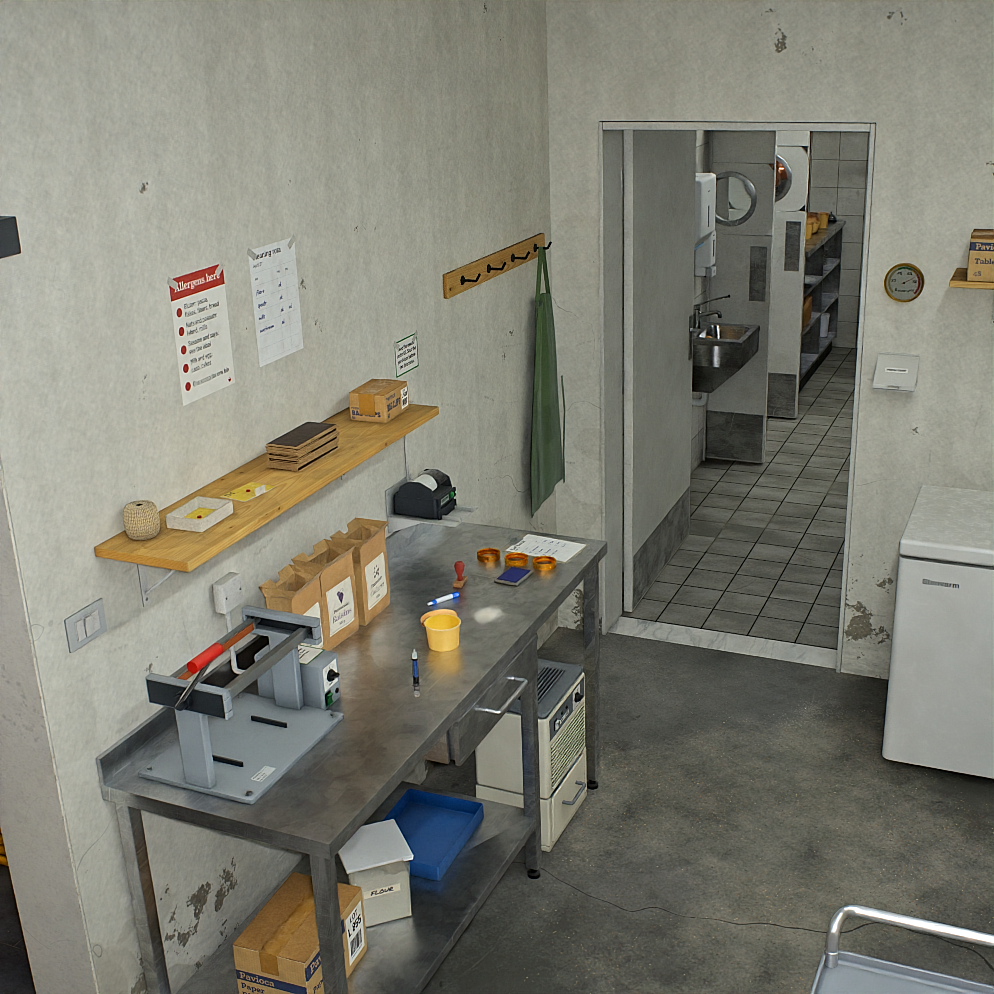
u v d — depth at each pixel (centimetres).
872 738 463.8
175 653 310.1
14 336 250.5
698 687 503.5
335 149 349.7
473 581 386.0
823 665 515.9
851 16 428.1
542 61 471.8
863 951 359.2
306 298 345.2
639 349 532.7
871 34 427.5
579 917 378.0
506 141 451.0
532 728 376.3
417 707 317.0
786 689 499.5
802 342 917.1
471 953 365.0
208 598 320.1
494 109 439.0
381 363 387.2
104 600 284.1
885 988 227.2
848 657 507.3
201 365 306.4
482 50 425.2
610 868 399.2
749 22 442.2
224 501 294.4
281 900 323.3
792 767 448.3
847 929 368.2
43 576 265.7
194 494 307.0
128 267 278.7
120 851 299.0
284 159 328.1
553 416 501.9
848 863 396.7
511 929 374.1
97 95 263.5
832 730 470.0
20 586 260.5
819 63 437.4
